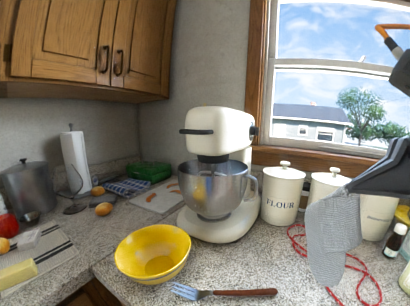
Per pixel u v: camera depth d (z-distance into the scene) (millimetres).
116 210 477
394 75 112
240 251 367
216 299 239
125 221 427
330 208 169
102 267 253
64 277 197
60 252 246
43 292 148
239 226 417
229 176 353
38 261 197
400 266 280
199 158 394
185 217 435
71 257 246
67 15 245
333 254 172
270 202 468
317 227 196
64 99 485
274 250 374
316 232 198
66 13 239
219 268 311
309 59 577
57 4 203
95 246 302
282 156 662
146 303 208
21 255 186
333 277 168
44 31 210
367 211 386
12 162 318
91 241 314
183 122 803
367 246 369
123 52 450
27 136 365
